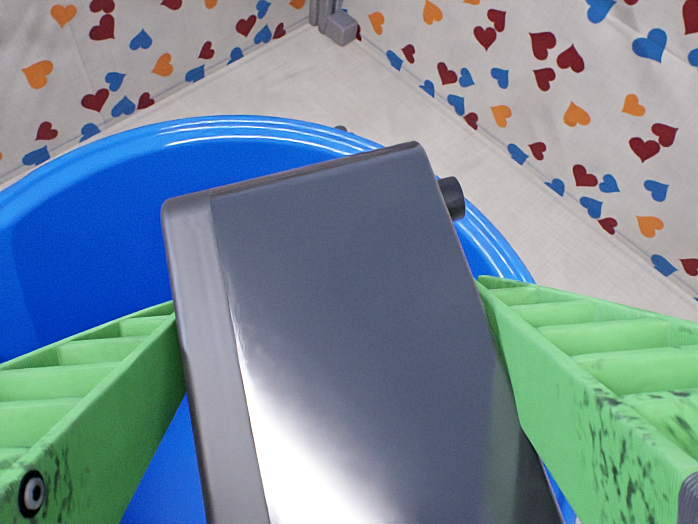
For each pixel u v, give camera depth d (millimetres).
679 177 523
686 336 76
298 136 288
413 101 686
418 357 87
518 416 84
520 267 259
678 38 455
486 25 578
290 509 80
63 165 260
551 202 631
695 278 573
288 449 83
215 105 647
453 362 87
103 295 329
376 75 701
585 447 60
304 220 97
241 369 87
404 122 667
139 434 77
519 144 637
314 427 84
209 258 95
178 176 295
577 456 63
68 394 77
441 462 82
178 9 575
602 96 531
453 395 85
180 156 285
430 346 88
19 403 66
